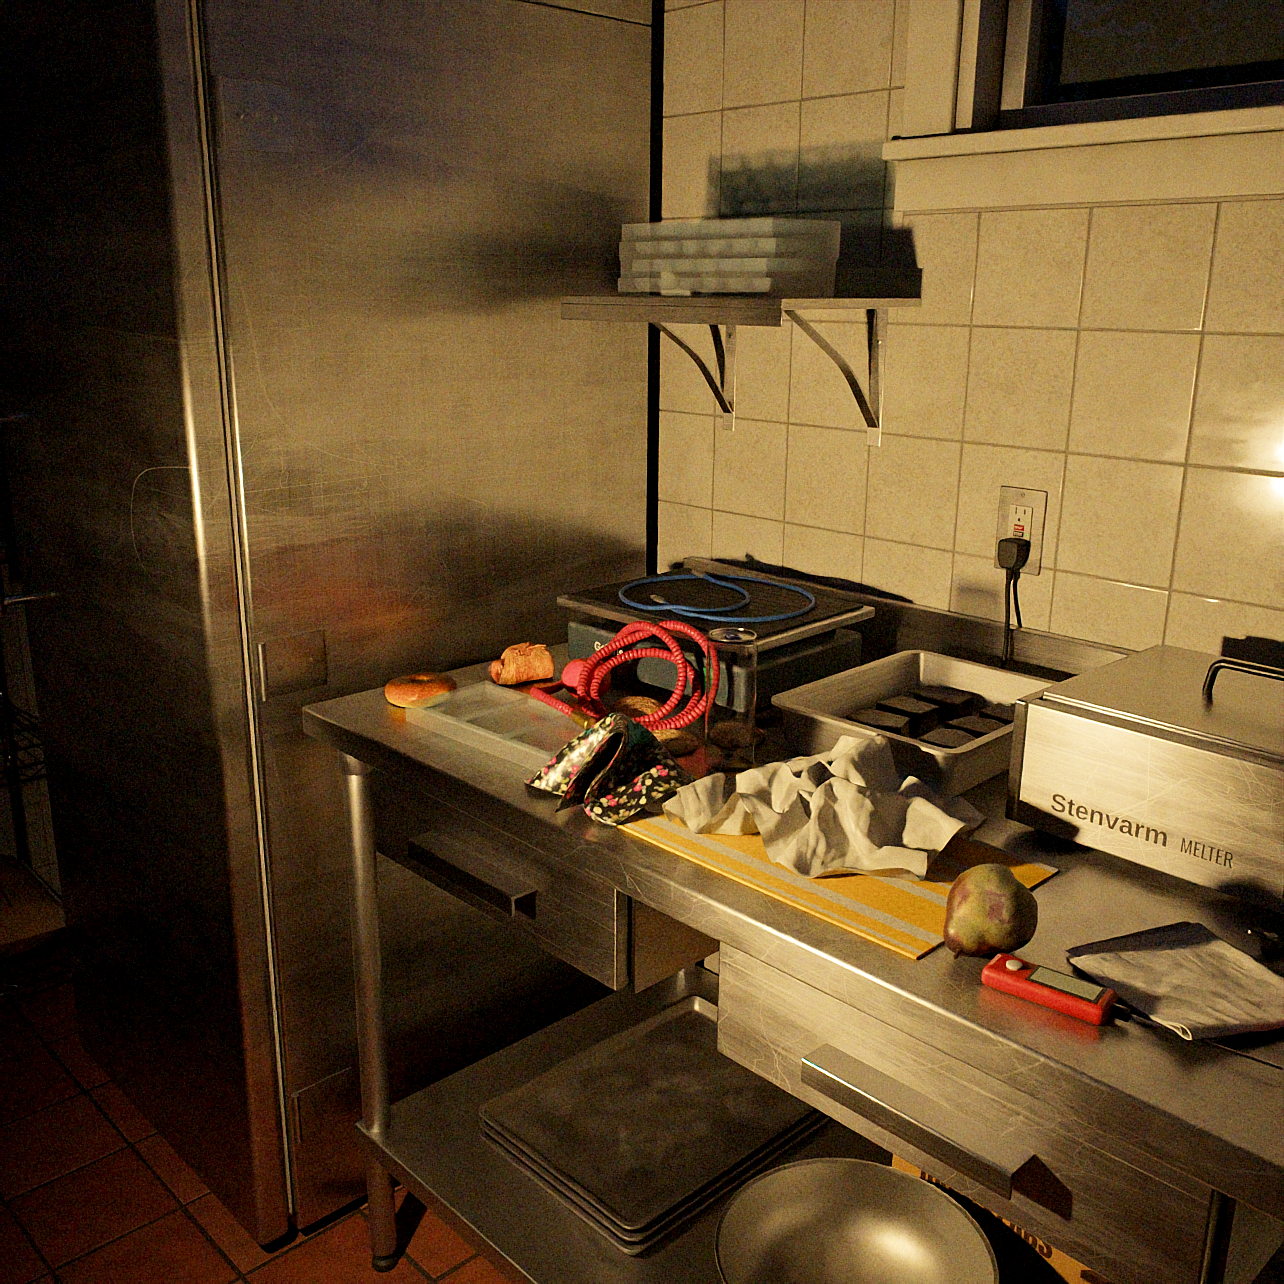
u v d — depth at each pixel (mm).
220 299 1564
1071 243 1562
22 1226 1992
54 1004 2603
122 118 1527
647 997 2183
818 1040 1102
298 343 1633
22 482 2037
